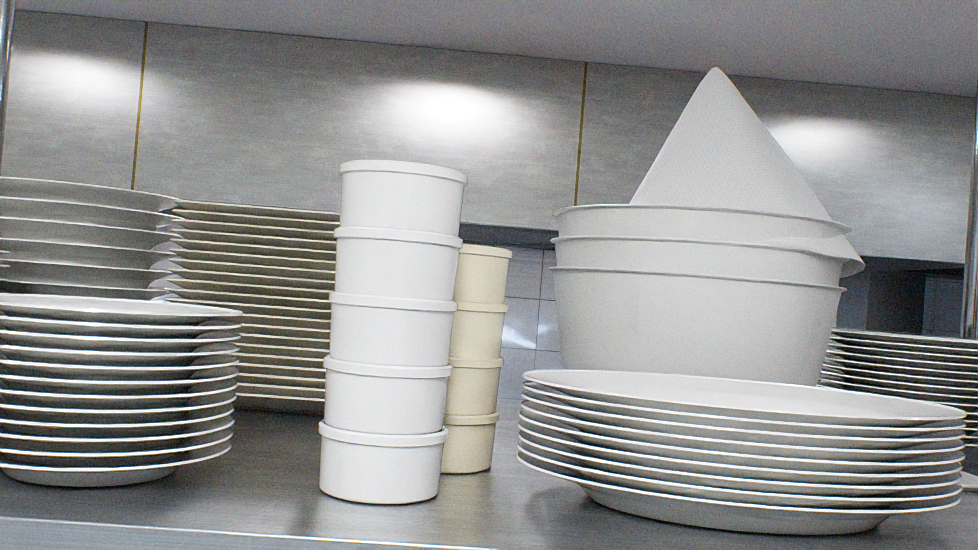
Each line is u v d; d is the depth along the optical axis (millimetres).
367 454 515
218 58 2366
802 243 767
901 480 522
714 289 756
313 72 2377
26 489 491
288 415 825
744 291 755
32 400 495
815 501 495
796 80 2444
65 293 822
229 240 807
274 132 2370
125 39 2355
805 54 2195
